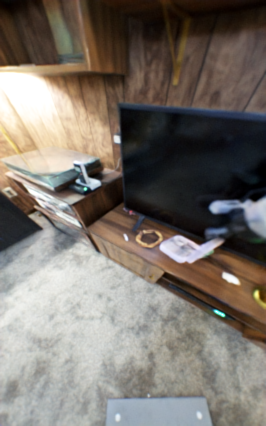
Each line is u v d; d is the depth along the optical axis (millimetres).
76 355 774
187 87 468
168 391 687
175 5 311
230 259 645
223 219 489
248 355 785
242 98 424
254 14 320
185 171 427
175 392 685
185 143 368
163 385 701
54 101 795
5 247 1206
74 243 1319
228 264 626
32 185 758
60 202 773
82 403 657
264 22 321
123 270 1134
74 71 445
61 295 992
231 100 439
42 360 757
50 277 1083
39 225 1480
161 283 987
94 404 656
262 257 528
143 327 868
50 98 794
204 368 746
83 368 738
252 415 641
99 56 414
